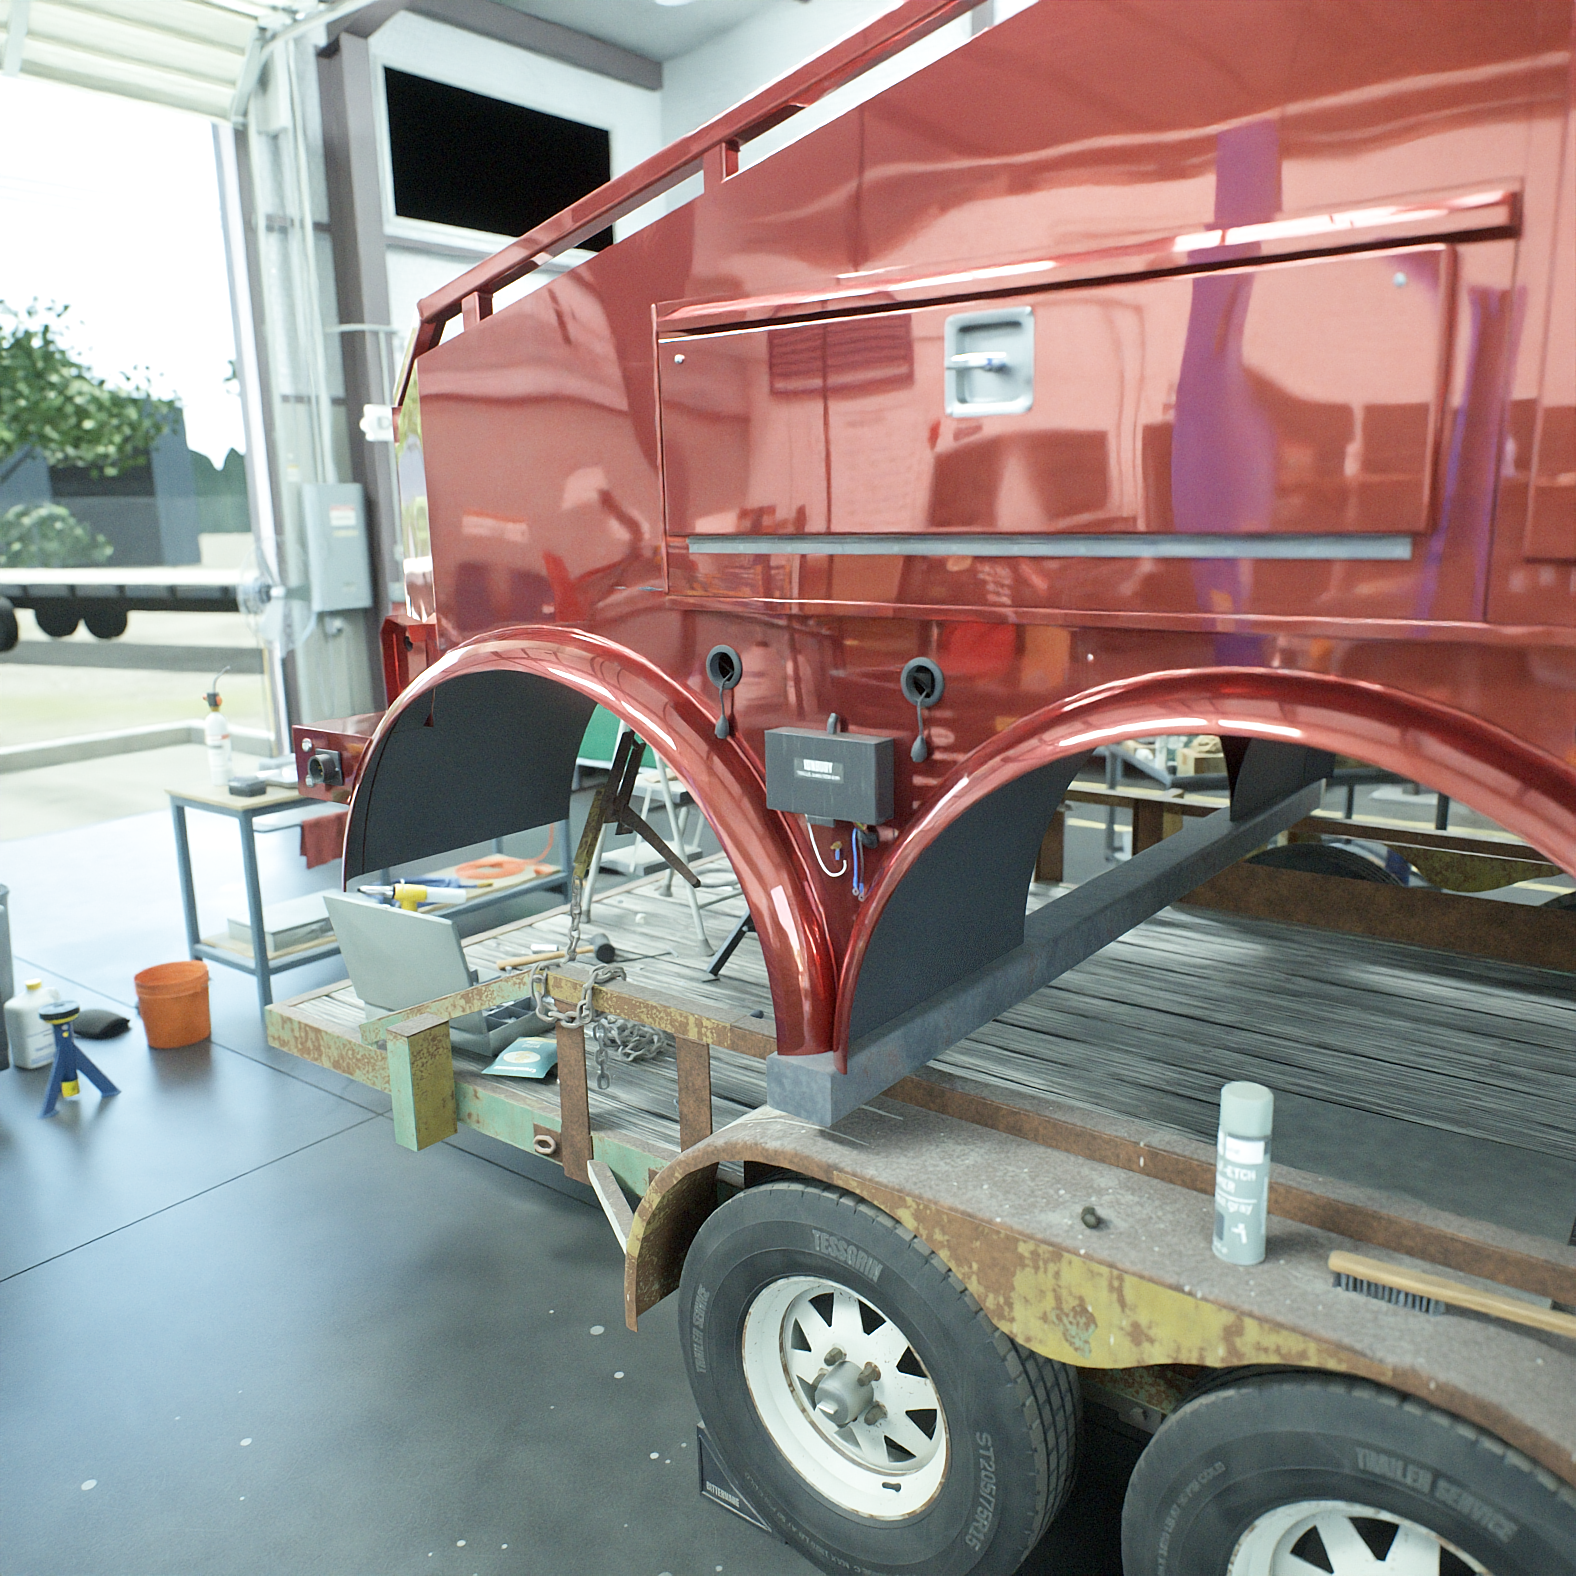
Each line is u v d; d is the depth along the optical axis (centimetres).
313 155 826.0
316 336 821.9
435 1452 252.8
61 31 677.4
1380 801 762.8
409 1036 286.4
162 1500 242.0
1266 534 145.3
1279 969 358.1
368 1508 239.0
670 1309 296.1
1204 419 147.0
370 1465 249.8
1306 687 150.8
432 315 237.6
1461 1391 148.8
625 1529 232.8
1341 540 142.8
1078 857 658.6
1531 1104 276.9
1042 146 162.1
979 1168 198.2
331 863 677.5
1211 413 146.4
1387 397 135.3
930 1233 191.4
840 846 200.4
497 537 235.9
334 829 473.4
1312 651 153.3
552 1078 299.7
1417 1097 281.2
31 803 835.2
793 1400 227.4
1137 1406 204.8
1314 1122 262.9
